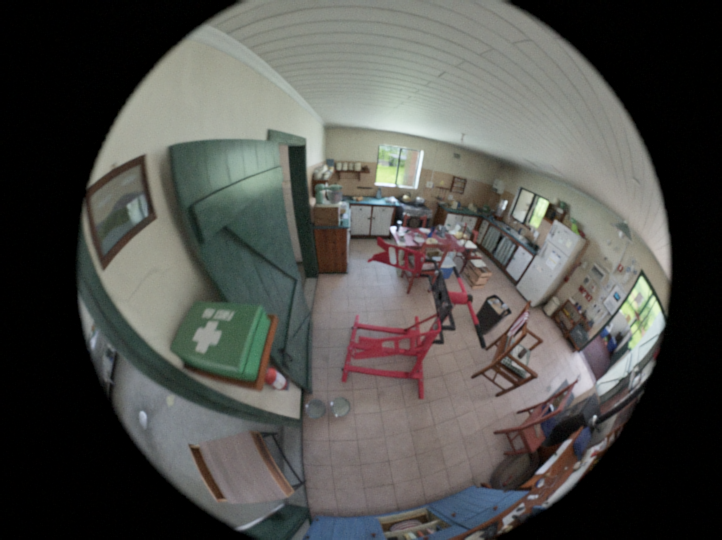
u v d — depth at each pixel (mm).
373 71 607
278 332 861
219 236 403
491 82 420
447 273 2959
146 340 141
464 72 429
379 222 3784
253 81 392
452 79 542
